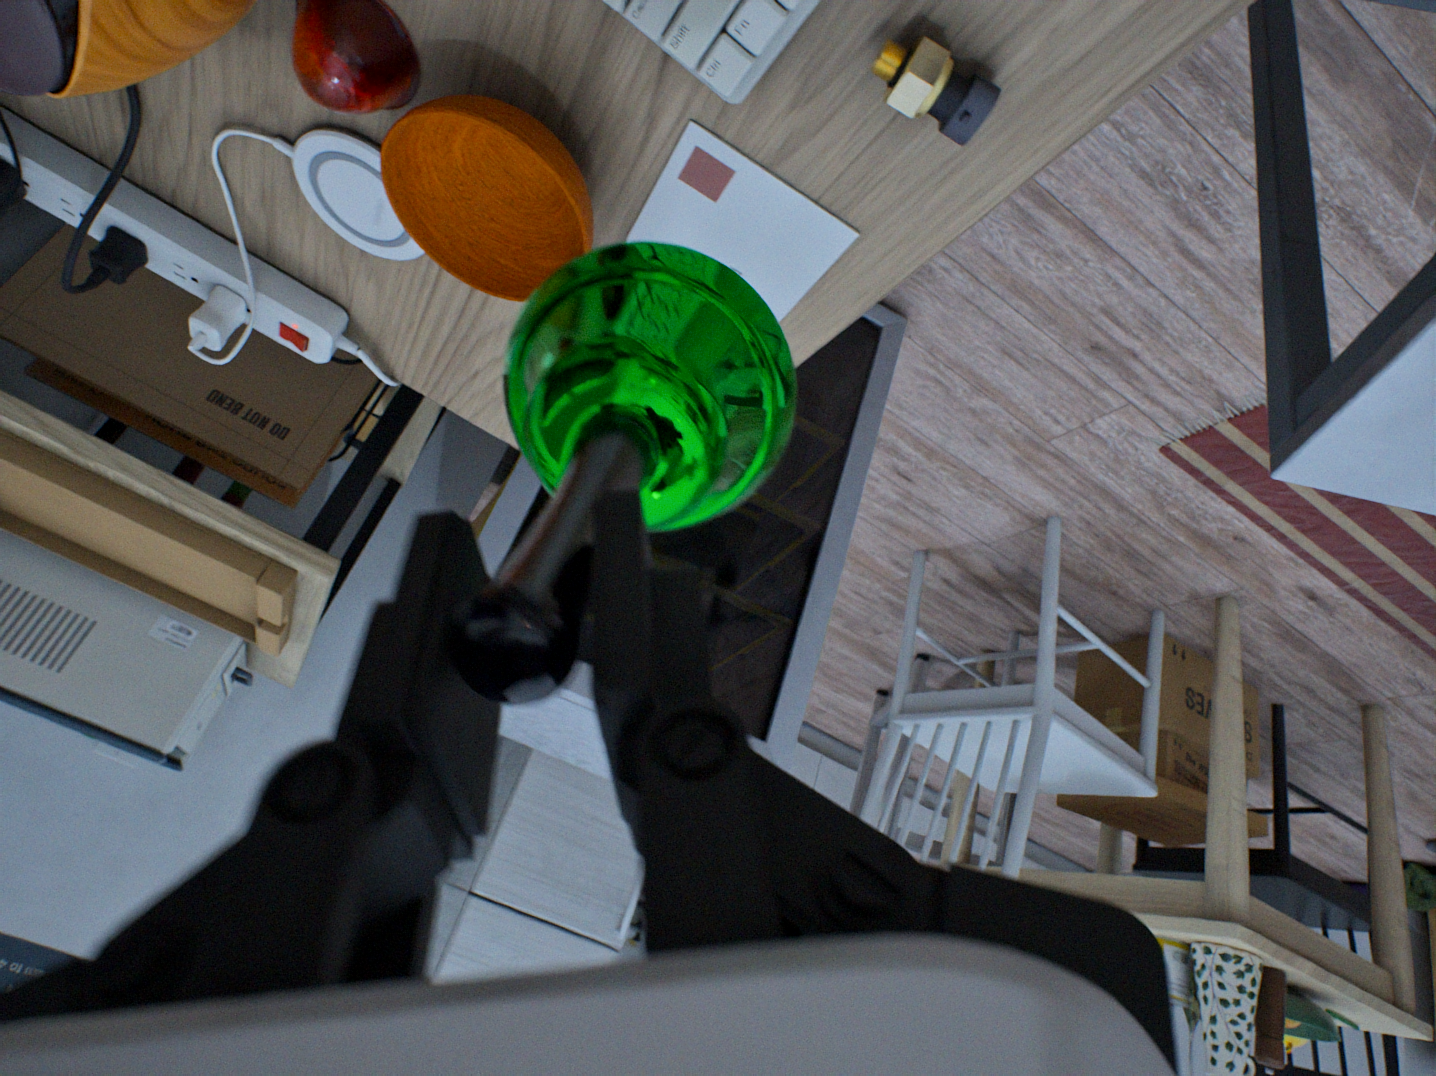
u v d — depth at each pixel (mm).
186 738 1070
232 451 814
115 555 918
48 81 327
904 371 1516
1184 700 1925
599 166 436
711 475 177
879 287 444
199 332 591
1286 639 1836
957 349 1427
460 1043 50
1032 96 333
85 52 314
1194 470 1478
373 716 87
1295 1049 2975
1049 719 1533
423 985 56
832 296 461
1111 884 1677
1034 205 1150
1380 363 363
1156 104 984
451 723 99
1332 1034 1477
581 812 2824
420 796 91
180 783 1315
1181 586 1797
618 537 107
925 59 315
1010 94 335
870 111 361
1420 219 993
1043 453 1580
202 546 701
